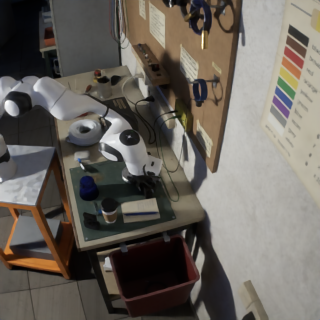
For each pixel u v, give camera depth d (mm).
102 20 2115
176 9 1105
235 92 891
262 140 805
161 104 1548
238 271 1095
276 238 810
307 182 638
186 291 1250
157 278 1487
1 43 4735
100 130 1662
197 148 1233
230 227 1110
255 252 945
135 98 1941
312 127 592
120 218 1326
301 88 600
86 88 2001
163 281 1474
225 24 808
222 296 1298
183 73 1197
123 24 1855
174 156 1582
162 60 1405
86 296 1943
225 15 793
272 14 625
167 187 1444
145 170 1213
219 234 1225
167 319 1817
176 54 1223
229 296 1216
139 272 1444
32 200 1463
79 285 2002
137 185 1373
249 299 960
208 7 752
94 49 2248
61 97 1130
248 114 848
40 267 1950
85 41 2185
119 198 1402
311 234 649
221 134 1025
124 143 1123
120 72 2170
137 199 1396
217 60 911
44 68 4102
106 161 1565
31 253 1948
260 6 658
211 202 1249
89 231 1281
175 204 1374
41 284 1996
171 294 1220
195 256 1595
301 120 624
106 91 1919
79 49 2213
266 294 897
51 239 1668
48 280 2022
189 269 1271
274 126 731
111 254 1271
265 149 799
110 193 1423
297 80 607
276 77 678
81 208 1365
